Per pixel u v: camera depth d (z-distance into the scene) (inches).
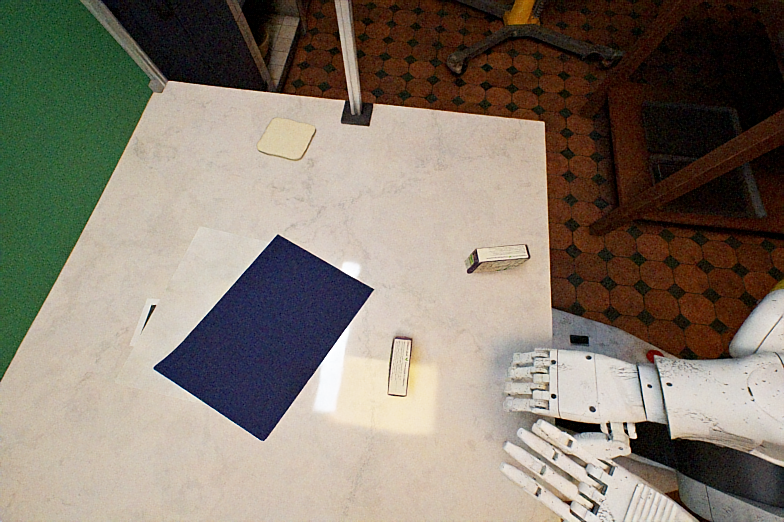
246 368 19.78
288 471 18.08
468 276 22.25
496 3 69.66
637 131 54.01
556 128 63.60
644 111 54.38
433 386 19.79
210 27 40.01
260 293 21.39
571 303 51.69
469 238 23.21
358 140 25.84
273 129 25.55
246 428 18.55
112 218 22.96
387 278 22.04
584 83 67.81
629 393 12.12
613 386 12.48
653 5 76.24
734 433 9.90
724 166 34.91
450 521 17.53
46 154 19.90
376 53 69.10
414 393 19.63
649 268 54.11
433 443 18.74
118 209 23.21
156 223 22.93
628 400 12.01
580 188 59.06
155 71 26.12
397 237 23.08
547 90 66.90
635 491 11.69
